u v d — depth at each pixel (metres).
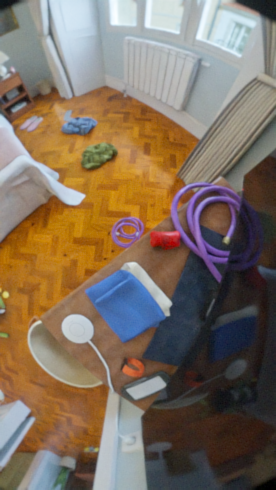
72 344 0.448
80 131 1.422
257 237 0.292
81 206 1.329
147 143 1.404
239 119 0.495
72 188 1.350
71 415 1.082
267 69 0.175
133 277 0.438
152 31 0.465
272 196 0.263
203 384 0.232
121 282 0.453
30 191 1.079
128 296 0.450
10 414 0.821
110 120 1.451
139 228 1.304
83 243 1.293
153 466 0.118
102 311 0.457
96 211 1.322
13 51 0.601
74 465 0.755
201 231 0.474
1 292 1.247
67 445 0.978
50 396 1.116
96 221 1.313
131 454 0.233
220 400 0.165
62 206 1.331
